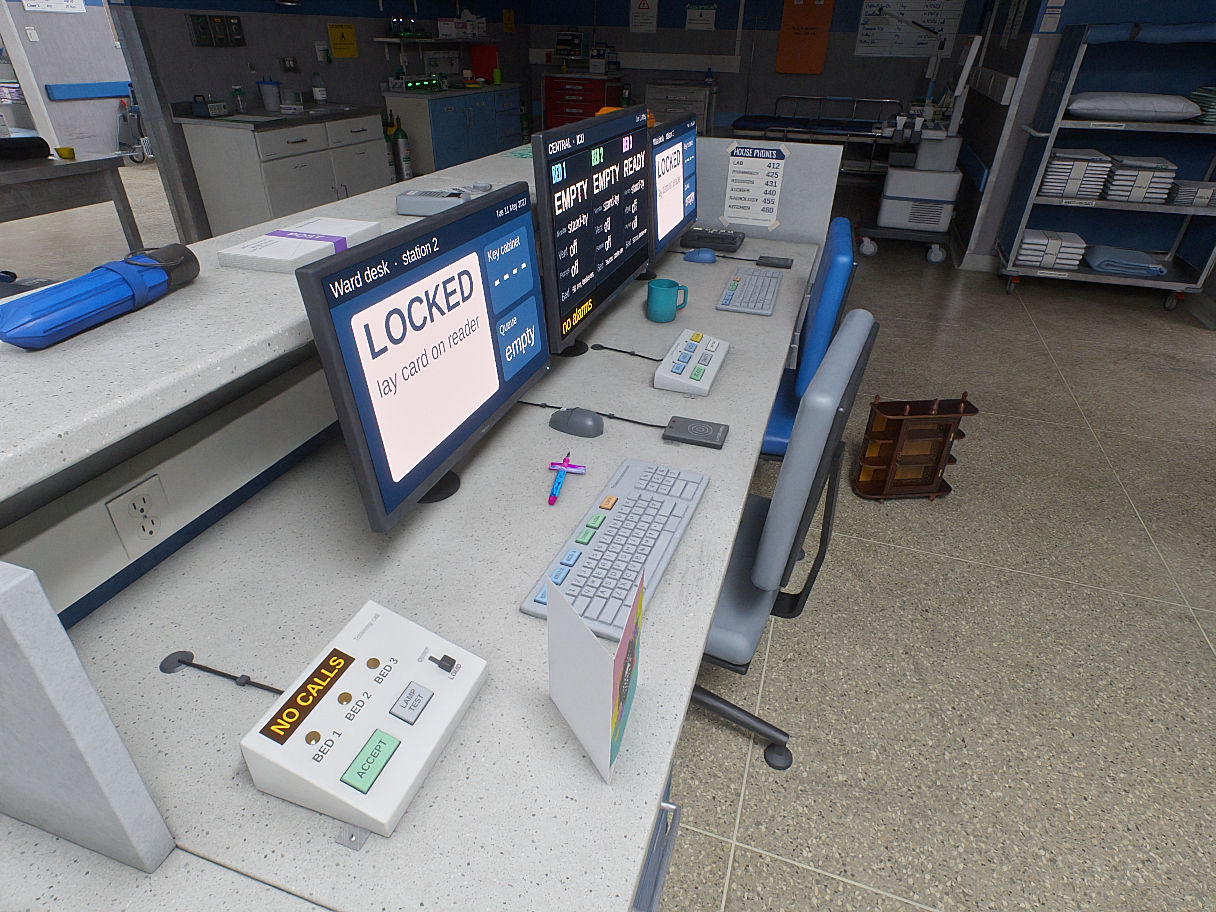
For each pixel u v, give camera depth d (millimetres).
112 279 739
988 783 1524
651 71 7692
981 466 2650
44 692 494
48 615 482
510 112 6856
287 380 1094
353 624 773
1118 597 2044
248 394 1050
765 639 1864
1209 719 1687
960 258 5026
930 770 1546
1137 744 1621
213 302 810
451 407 945
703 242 2403
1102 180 3996
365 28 5371
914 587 2056
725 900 1305
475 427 1012
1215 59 3977
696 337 1623
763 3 7072
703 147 2483
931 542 2242
